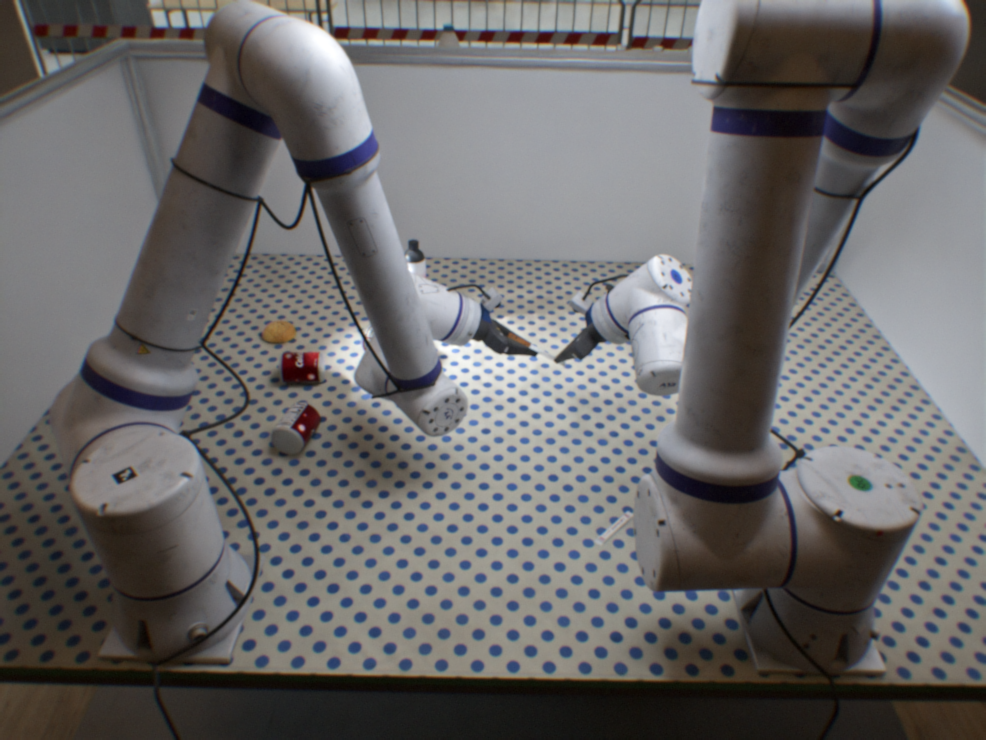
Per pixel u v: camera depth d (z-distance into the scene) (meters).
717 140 0.764
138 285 0.997
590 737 1.613
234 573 1.076
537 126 1.854
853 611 0.983
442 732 1.615
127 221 1.792
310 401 1.531
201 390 1.553
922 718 1.906
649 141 1.875
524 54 1.723
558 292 1.933
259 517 1.265
